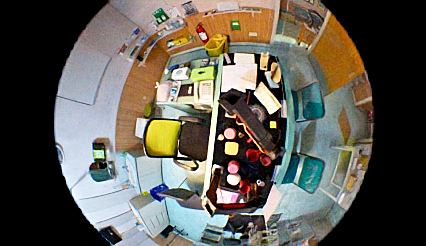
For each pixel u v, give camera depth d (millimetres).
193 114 1695
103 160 649
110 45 462
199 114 1661
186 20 984
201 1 572
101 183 481
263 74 705
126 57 930
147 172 1341
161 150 940
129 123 1339
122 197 807
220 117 773
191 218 1442
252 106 669
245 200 469
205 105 1231
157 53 1634
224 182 695
